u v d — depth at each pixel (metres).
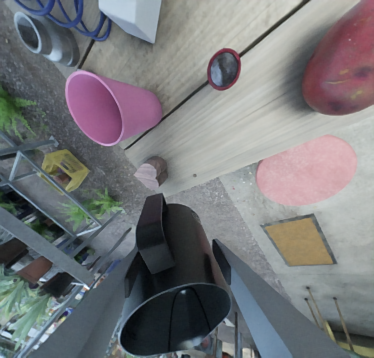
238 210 1.216
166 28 0.172
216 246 0.093
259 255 1.465
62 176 1.548
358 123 0.696
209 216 1.373
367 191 0.845
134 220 1.825
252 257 1.517
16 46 1.017
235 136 0.215
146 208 0.090
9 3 0.208
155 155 0.278
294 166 0.471
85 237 2.702
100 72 0.224
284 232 1.186
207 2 0.151
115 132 0.194
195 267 0.081
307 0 0.139
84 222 2.337
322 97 0.127
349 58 0.104
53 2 0.131
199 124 0.221
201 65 0.181
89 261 3.529
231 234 1.419
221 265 0.082
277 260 1.417
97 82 0.154
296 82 0.163
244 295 0.058
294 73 0.160
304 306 1.723
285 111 0.180
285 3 0.136
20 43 0.995
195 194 1.268
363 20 0.097
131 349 0.080
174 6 0.160
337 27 0.110
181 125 0.230
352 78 0.107
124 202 1.676
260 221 1.212
